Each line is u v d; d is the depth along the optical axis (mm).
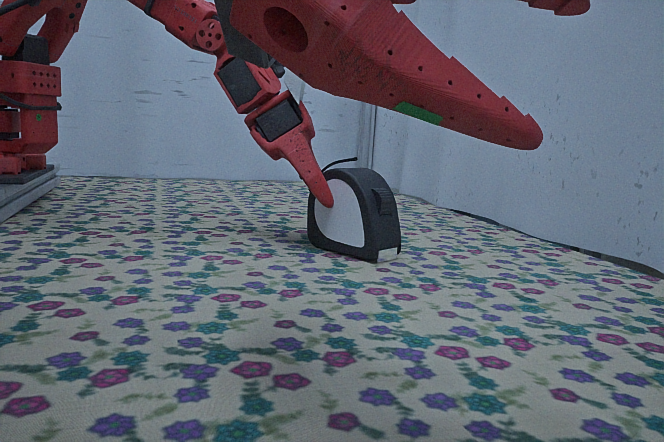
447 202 702
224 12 222
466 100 154
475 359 236
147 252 389
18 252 369
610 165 461
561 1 192
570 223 498
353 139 956
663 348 260
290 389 200
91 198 620
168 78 844
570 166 494
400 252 434
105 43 811
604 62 459
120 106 832
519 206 567
